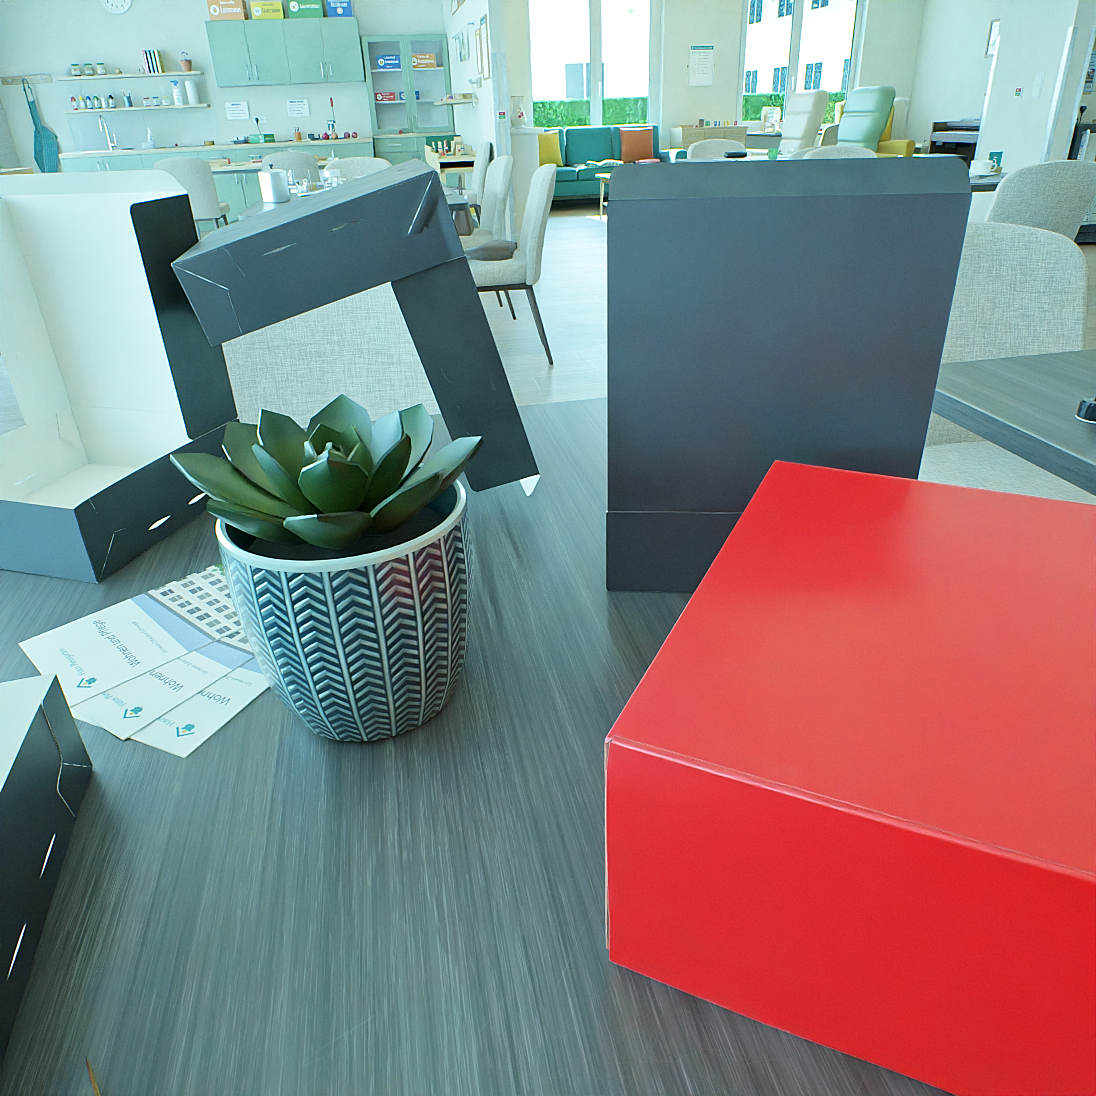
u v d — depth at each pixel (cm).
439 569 40.4
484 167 679.9
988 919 23.5
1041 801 23.9
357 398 126.2
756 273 46.6
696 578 56.8
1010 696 28.1
